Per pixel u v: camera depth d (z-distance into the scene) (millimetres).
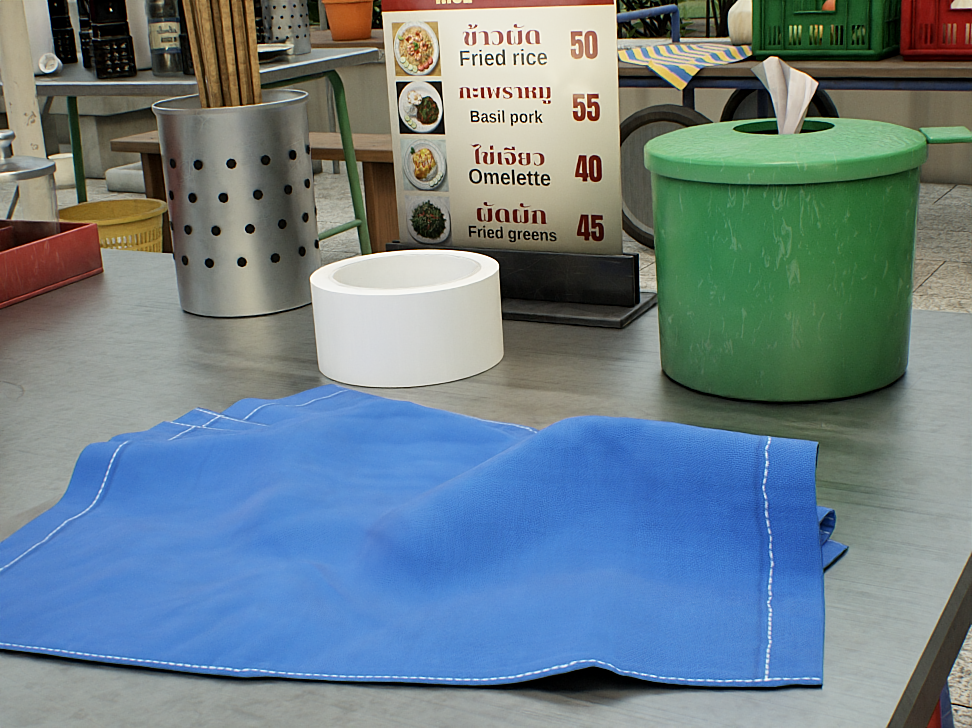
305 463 561
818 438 610
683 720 402
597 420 503
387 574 487
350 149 2943
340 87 2907
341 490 551
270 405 670
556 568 482
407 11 827
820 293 636
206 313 868
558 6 784
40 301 934
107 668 451
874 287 643
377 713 415
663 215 670
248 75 880
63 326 868
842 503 542
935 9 2928
